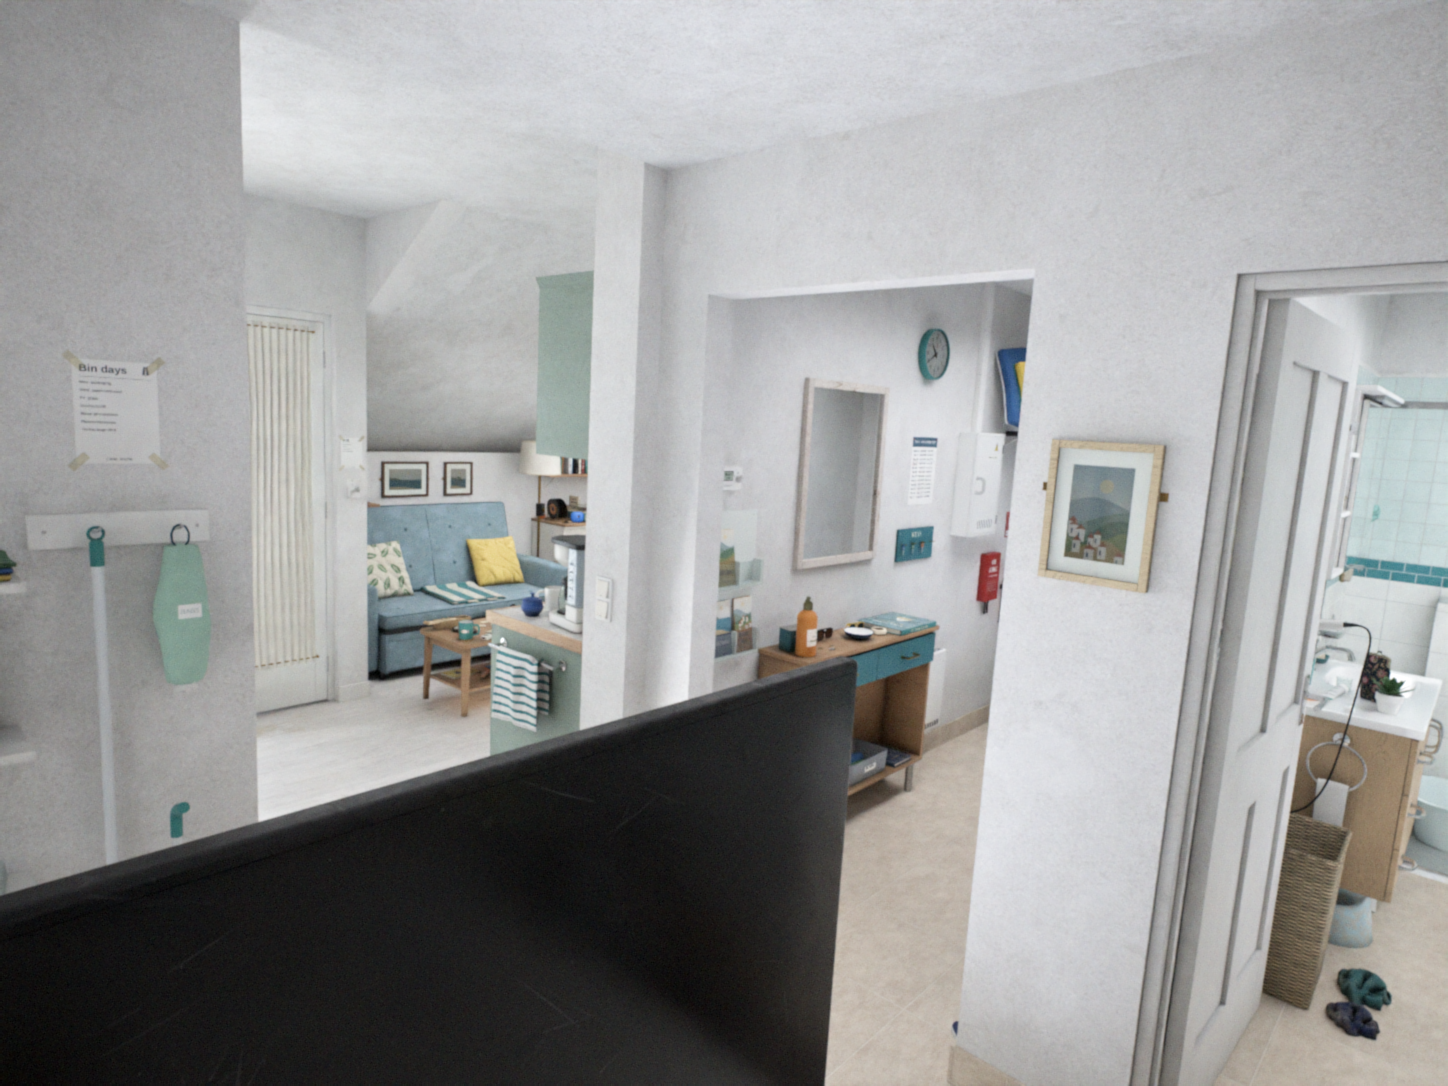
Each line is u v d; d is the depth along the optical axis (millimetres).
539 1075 636
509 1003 606
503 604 5861
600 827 648
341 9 1763
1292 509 2118
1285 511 2068
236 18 1832
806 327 3420
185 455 1885
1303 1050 2497
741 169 2574
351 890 506
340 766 4071
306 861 484
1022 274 2087
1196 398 1796
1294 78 1645
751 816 786
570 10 1713
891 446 4003
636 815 675
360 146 3359
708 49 1858
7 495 1671
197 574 1852
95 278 1726
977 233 2092
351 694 4982
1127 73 1842
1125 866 1959
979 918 2214
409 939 540
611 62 1955
